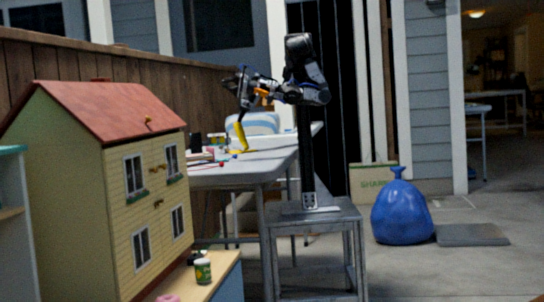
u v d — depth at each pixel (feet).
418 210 10.823
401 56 15.323
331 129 15.962
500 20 43.492
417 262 9.867
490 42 46.935
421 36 15.222
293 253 9.761
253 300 8.635
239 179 5.980
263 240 6.280
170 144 5.367
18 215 3.909
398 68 15.373
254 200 14.291
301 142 7.730
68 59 6.662
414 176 15.672
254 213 12.894
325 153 16.070
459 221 12.540
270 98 6.687
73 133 4.046
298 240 11.983
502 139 28.815
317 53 15.785
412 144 15.608
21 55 5.737
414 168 15.661
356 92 15.721
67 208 4.123
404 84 15.394
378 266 9.813
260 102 14.679
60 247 4.170
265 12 15.841
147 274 4.651
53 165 4.103
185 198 5.745
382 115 15.557
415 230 10.787
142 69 8.923
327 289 8.865
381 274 9.379
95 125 4.075
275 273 7.243
